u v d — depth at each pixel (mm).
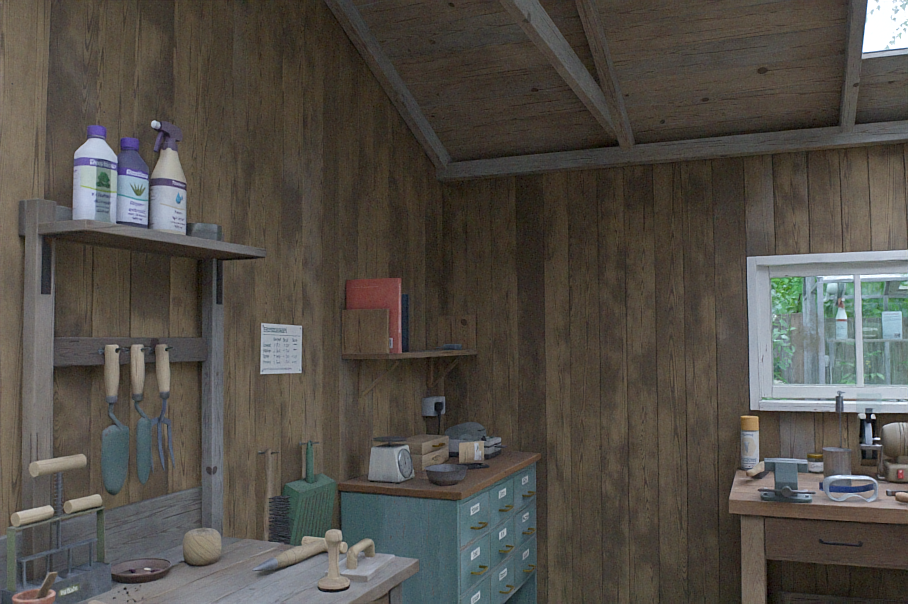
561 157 3250
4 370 1485
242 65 2201
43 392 1501
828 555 2291
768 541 2357
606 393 3206
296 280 2431
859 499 2341
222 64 2119
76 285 1651
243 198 2194
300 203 2462
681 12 2537
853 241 2875
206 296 1985
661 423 3116
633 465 3151
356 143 2806
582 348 3253
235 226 2158
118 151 1768
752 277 3004
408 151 3209
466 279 3465
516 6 1883
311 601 1485
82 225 1449
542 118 3155
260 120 2276
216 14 2098
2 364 1481
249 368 2201
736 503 2380
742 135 2977
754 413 2984
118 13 1773
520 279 3369
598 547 3190
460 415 3448
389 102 3059
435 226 3448
